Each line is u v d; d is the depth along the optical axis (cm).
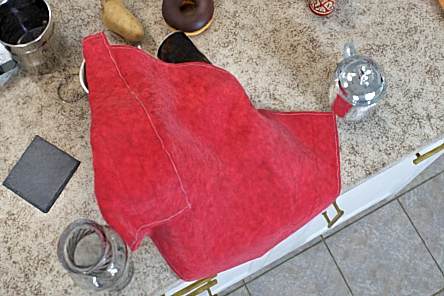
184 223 66.7
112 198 61.6
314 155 78.1
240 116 73.6
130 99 68.3
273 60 85.8
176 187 63.9
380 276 160.9
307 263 162.6
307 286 159.8
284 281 160.5
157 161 63.1
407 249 164.1
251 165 73.4
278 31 88.0
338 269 161.9
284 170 73.8
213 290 142.9
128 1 90.7
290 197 74.1
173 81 76.1
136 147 64.2
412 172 136.4
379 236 165.8
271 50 86.5
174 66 77.1
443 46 86.6
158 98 70.2
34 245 73.8
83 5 90.5
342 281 160.3
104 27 88.6
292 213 74.6
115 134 64.6
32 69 82.9
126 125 65.3
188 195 65.5
